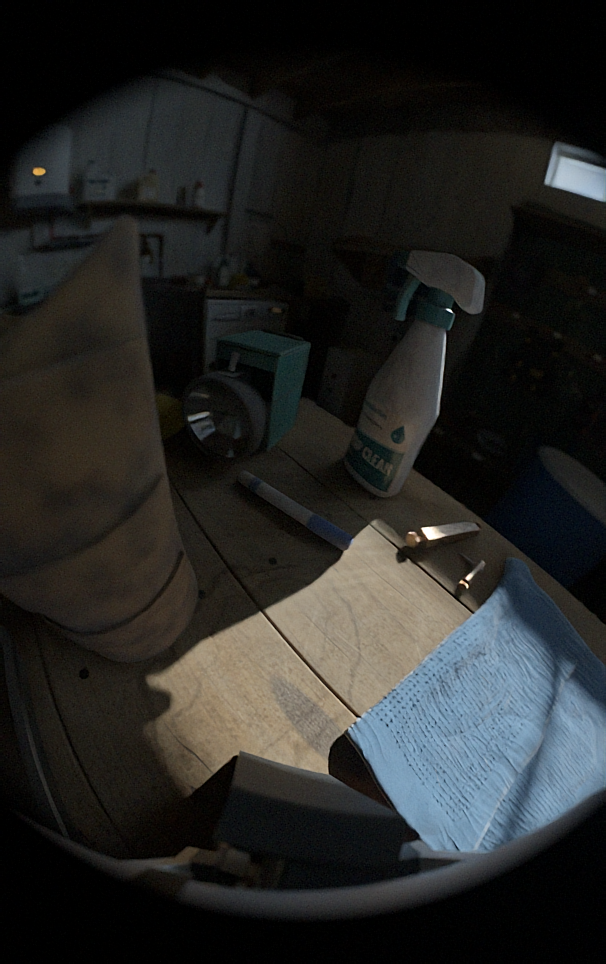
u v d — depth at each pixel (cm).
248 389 24.7
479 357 135.9
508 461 126.6
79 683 11.3
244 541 22.9
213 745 11.0
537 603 20.9
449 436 133.1
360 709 14.1
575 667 15.9
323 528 23.7
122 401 6.2
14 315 6.4
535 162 57.1
